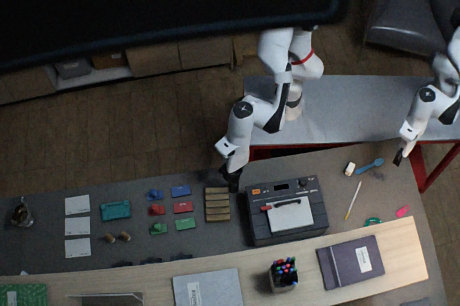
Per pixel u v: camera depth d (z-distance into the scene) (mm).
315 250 1442
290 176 1958
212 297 1369
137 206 1914
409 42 2958
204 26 330
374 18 2873
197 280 1397
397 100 2182
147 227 1869
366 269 1389
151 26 321
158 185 1957
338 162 1981
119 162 3017
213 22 328
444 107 1498
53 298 1378
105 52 338
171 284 1404
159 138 3093
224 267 1427
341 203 1891
